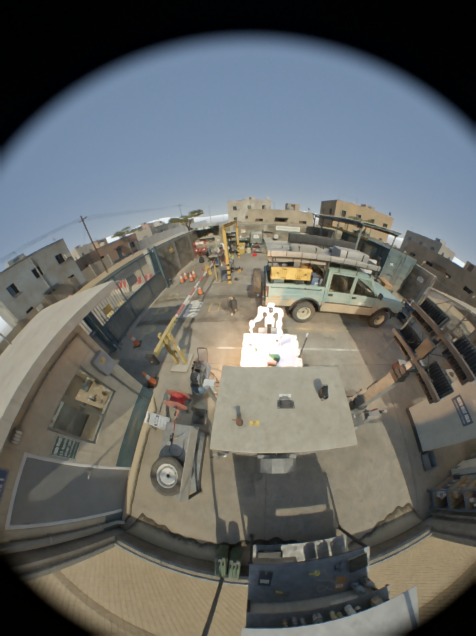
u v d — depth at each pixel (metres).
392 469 1.781
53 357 0.990
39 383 0.784
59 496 0.600
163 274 6.318
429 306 0.706
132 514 1.453
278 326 3.077
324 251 3.698
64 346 1.147
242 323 4.666
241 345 4.067
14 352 0.699
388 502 1.395
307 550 1.058
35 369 0.575
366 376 3.242
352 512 1.473
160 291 6.500
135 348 4.176
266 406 1.580
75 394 2.534
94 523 0.837
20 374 0.474
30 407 0.631
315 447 1.261
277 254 3.080
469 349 0.406
